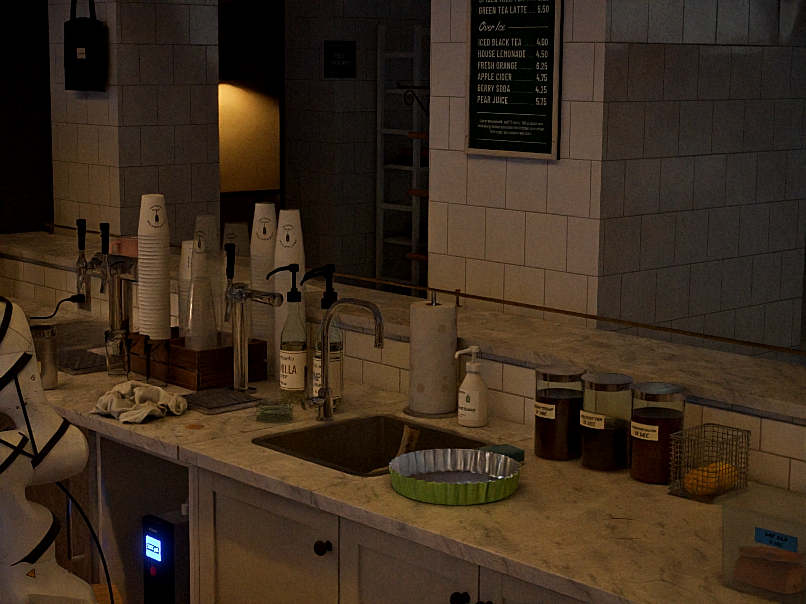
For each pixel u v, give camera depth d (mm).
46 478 2829
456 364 3877
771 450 3191
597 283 4020
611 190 4011
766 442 3198
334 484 3175
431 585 2951
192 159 5937
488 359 3789
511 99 4166
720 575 2633
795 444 3145
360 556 3105
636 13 3991
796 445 3143
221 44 9046
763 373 3421
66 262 5259
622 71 3981
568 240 4081
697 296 4334
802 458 3136
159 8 5748
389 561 3038
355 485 3168
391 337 4054
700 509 3021
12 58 8130
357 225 7635
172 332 4386
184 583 3762
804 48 4548
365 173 7628
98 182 5833
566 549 2765
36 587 2828
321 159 7552
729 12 4269
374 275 7757
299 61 7602
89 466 3832
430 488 3028
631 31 3986
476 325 4007
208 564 3510
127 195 5755
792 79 4525
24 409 2788
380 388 4104
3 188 8189
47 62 8275
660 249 4188
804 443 3128
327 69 7360
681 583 2591
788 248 4624
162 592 3737
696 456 3338
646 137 4084
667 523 2927
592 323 4047
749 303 4517
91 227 5906
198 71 5905
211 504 3476
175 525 3723
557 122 4048
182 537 3741
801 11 4513
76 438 2860
